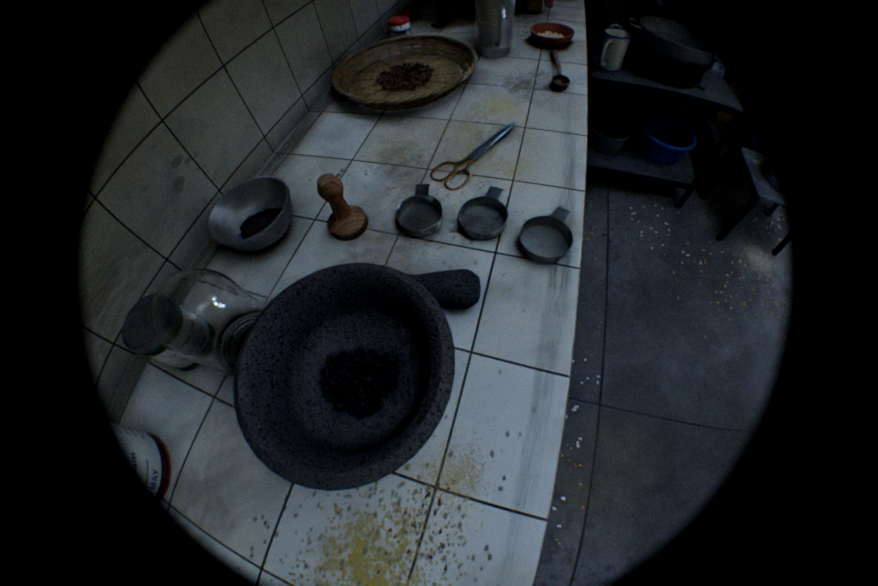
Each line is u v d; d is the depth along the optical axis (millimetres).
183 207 460
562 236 444
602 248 1422
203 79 433
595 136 1470
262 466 327
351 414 294
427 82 694
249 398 251
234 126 516
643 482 940
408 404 291
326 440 276
